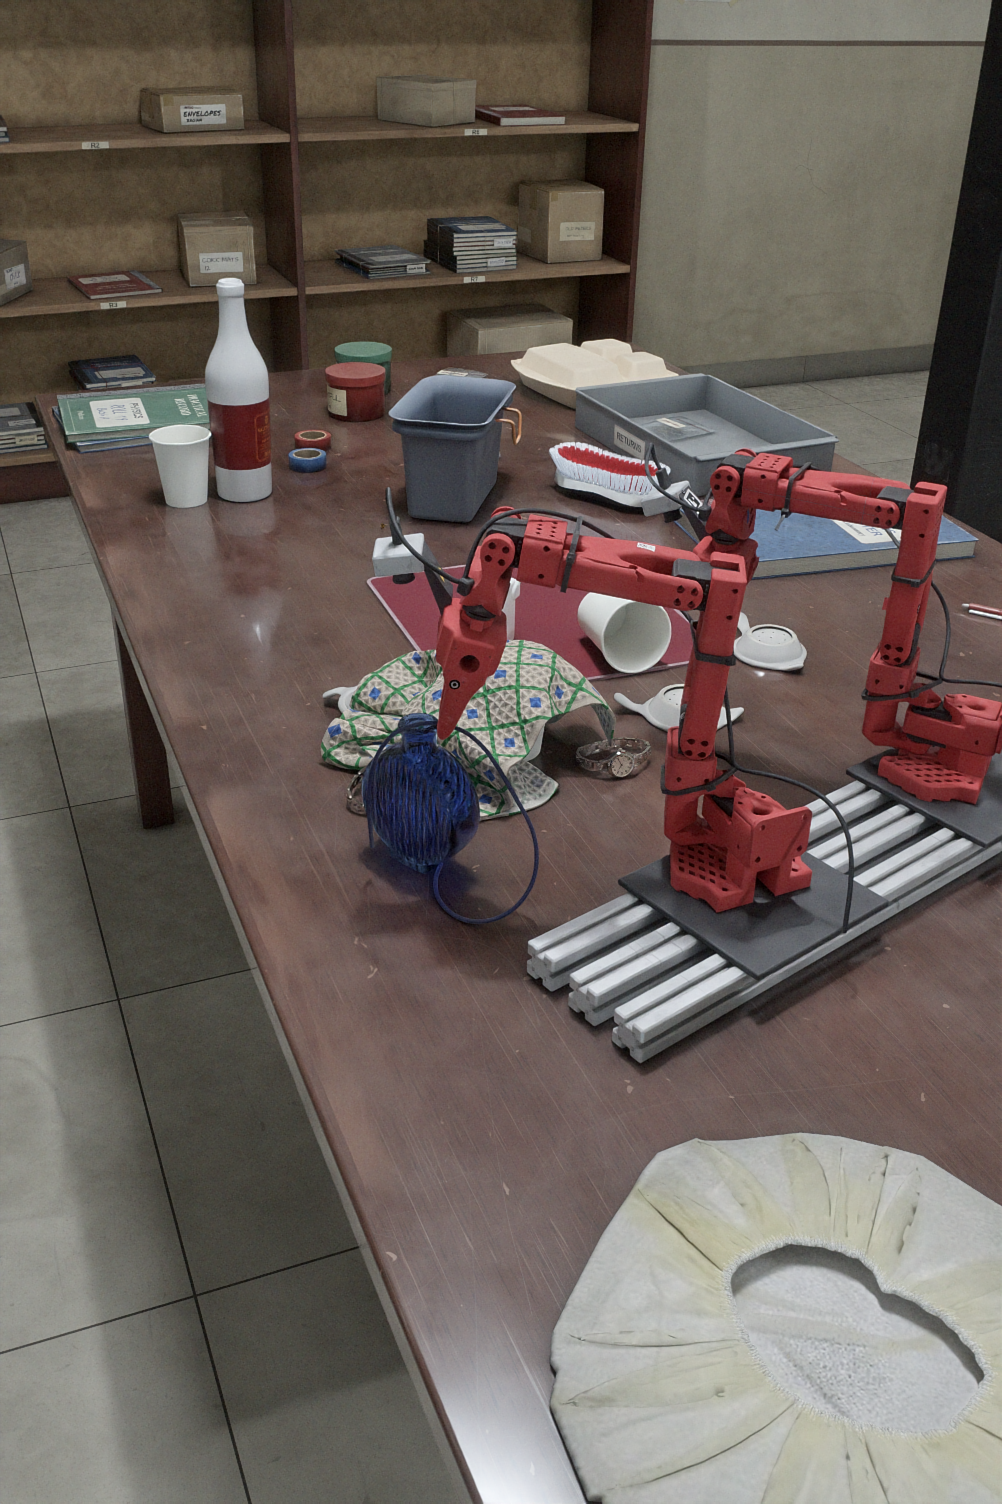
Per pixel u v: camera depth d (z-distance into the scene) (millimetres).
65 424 2062
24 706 3015
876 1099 929
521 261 4437
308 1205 1853
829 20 4663
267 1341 1672
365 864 1152
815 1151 874
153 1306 1711
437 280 4204
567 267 4371
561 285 4755
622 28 4188
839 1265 811
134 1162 1911
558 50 4365
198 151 4115
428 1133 896
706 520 1185
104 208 4094
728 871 1055
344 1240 1805
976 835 1140
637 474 1845
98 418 2089
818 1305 787
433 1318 776
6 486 4036
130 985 2231
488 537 965
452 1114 911
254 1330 1685
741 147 4770
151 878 2482
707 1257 794
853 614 1595
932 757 1213
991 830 1147
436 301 4617
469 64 4285
